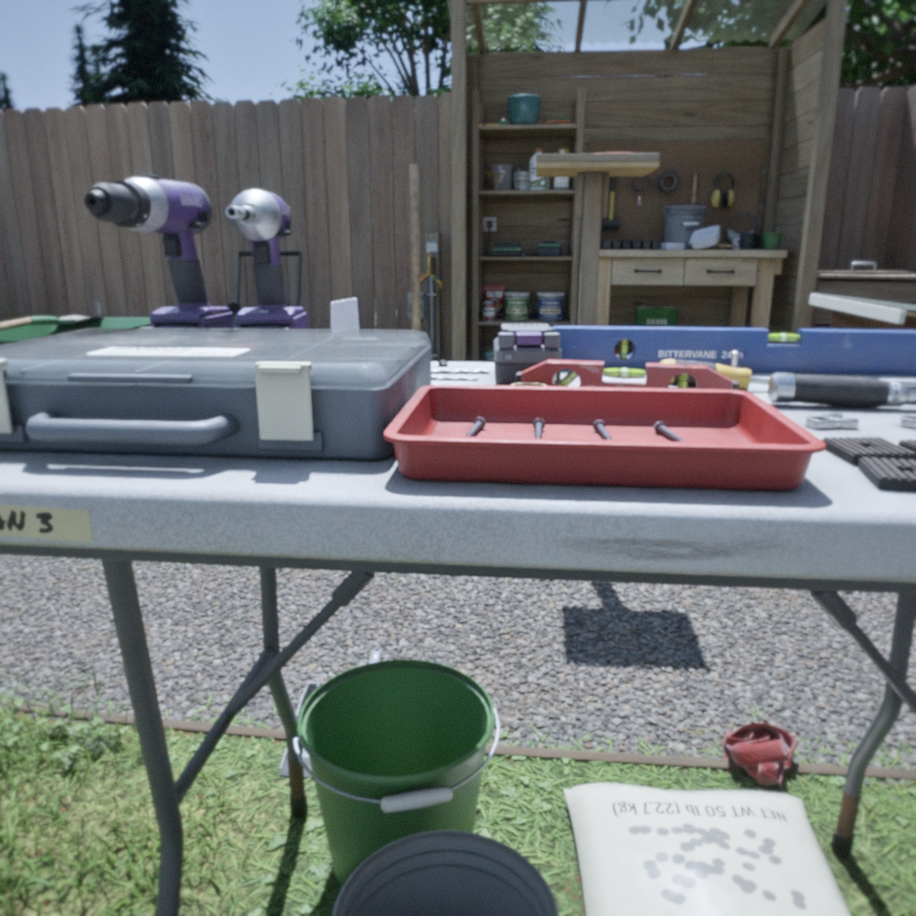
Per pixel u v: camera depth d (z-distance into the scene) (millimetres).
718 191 4190
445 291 4675
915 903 1012
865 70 13199
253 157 4574
